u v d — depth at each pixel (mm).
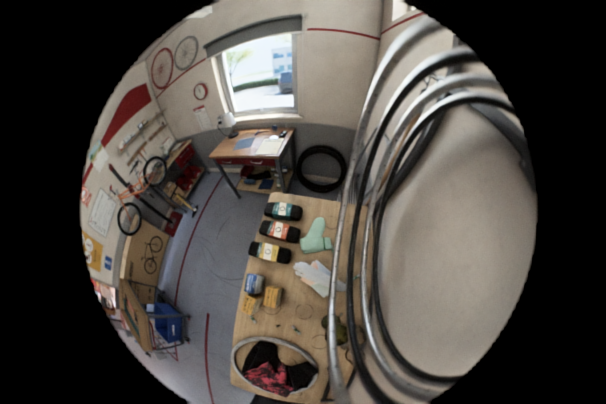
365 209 708
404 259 375
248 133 1333
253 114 1306
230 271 1377
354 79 763
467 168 142
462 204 165
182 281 1181
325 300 479
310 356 329
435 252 237
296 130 1399
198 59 394
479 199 112
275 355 318
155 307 543
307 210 699
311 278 491
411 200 396
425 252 278
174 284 1118
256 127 1396
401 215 454
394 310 318
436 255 230
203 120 1230
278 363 296
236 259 1463
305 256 580
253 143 1202
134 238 704
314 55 607
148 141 840
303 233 636
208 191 2009
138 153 703
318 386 212
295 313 447
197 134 1446
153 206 1271
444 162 225
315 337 387
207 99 954
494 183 65
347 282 403
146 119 589
